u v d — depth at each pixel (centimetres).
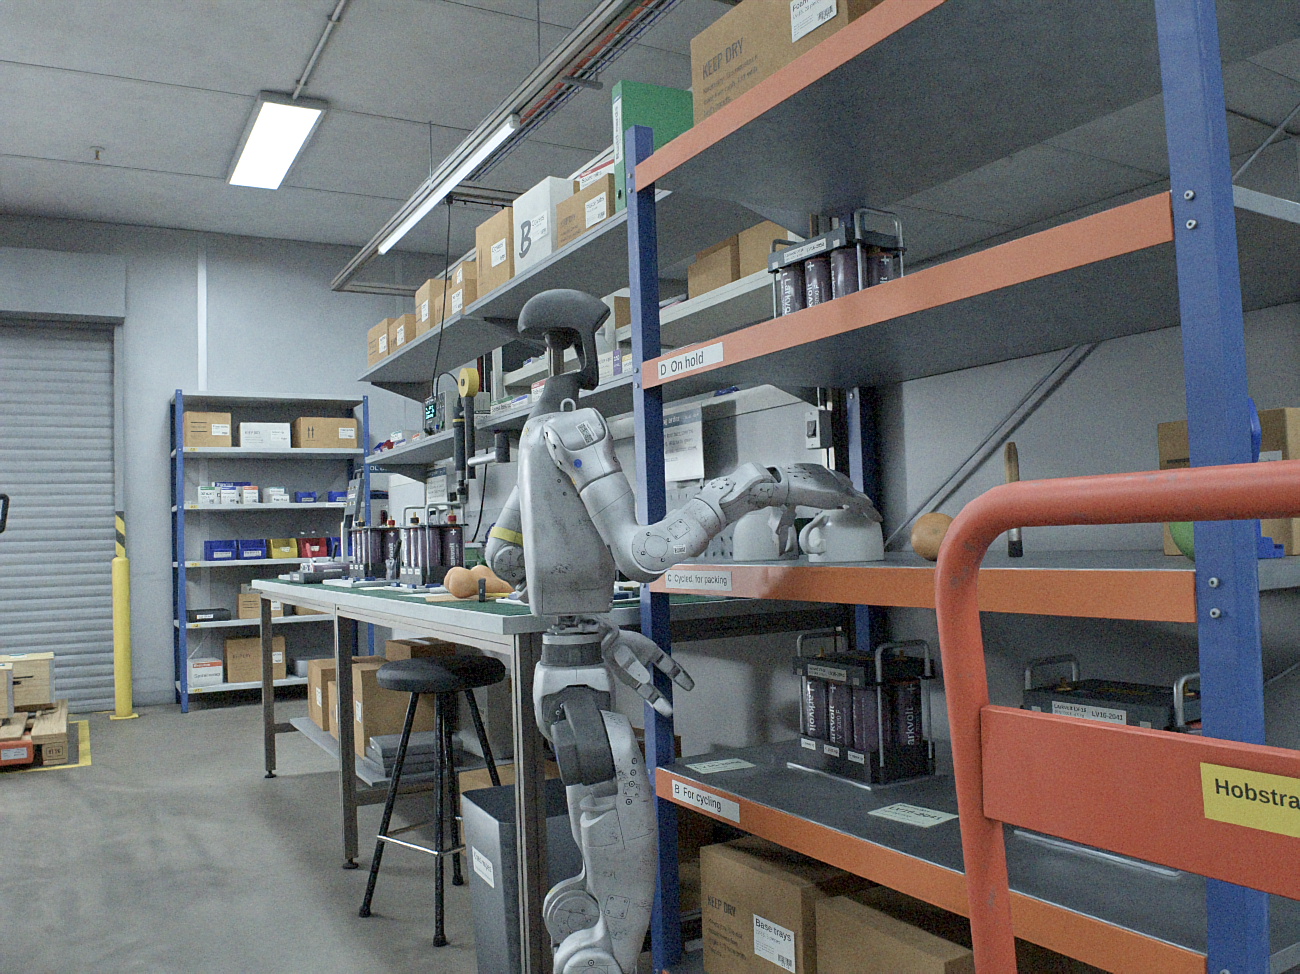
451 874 289.4
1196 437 93.0
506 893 191.0
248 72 432.7
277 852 313.6
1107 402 163.3
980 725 63.7
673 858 181.4
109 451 615.0
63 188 558.9
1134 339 158.8
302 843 322.9
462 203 618.9
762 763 180.2
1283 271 118.7
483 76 448.0
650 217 186.2
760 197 198.3
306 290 681.9
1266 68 453.5
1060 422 171.3
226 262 657.5
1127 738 54.3
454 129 505.0
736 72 166.7
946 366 185.6
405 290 456.9
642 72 449.9
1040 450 175.0
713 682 265.1
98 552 607.5
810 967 155.9
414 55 425.2
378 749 315.0
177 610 630.0
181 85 441.2
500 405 316.1
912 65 142.1
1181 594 94.1
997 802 62.2
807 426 216.1
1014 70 144.1
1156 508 50.6
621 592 199.0
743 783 166.3
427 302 367.5
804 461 231.8
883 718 162.1
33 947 237.3
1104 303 134.9
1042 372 174.4
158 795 389.6
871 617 206.7
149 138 497.1
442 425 362.4
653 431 184.1
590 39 226.2
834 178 188.5
